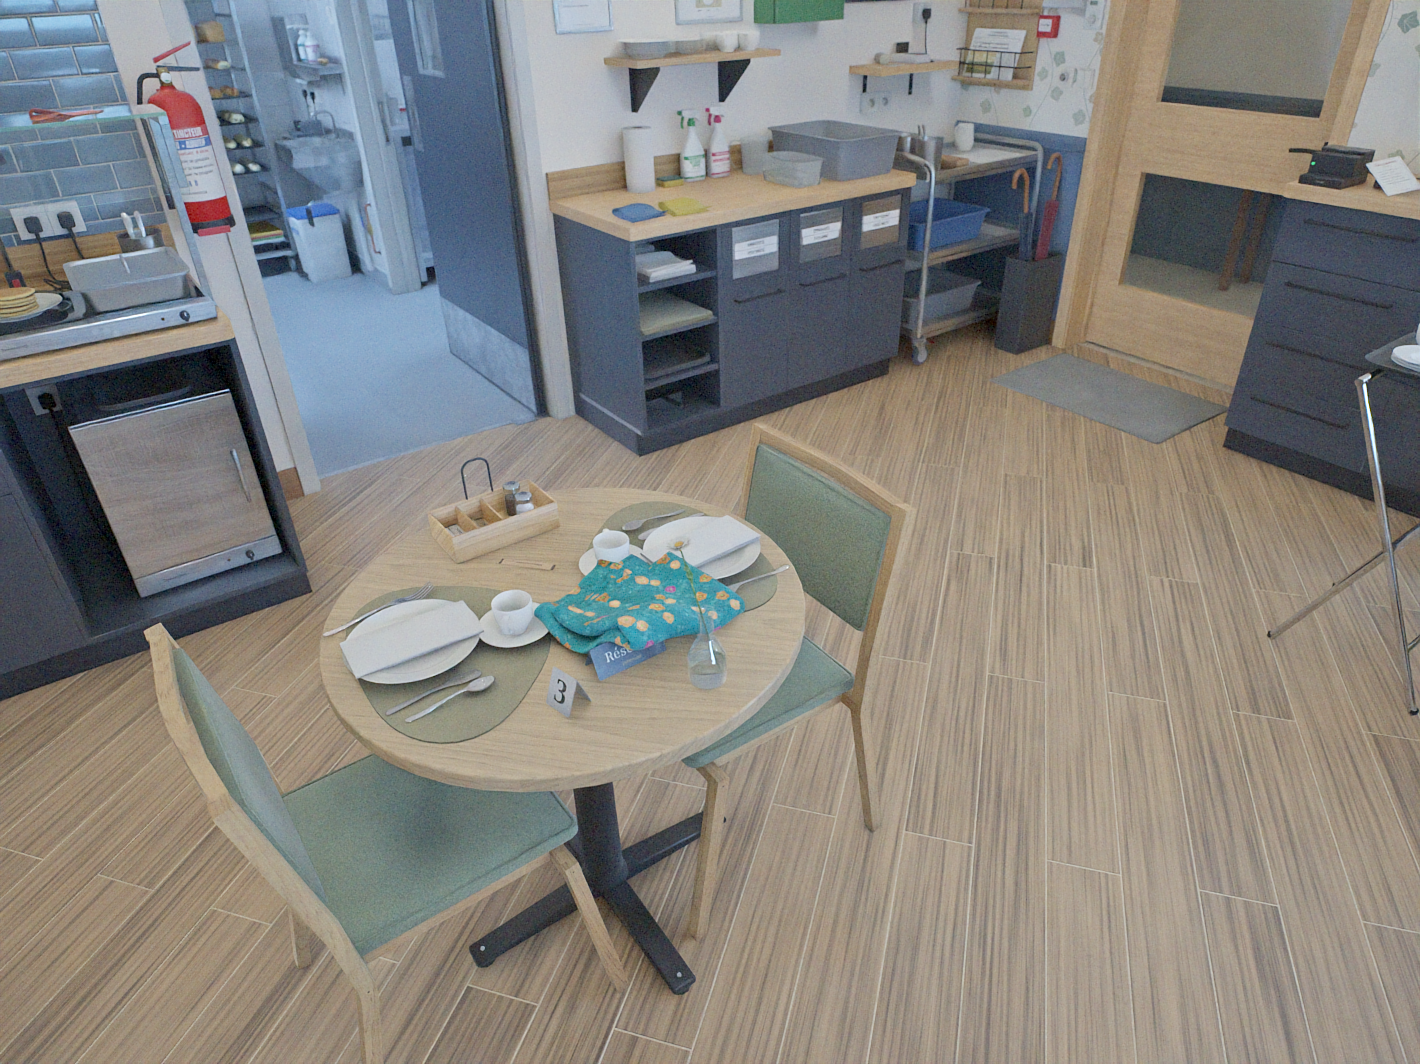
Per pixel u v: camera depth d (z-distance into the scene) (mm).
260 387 3207
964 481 3435
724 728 1307
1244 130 3722
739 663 1411
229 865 2024
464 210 3911
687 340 3780
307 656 2640
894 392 4150
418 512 3327
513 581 1612
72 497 2936
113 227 2758
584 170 3556
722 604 1486
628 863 1943
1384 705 2372
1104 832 2051
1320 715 2347
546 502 1770
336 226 5734
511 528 1700
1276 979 1746
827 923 1873
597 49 3406
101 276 2331
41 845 2080
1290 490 3327
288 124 6109
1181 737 2293
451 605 1503
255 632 2741
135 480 2523
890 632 2677
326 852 1481
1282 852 1993
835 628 2699
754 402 3907
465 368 4513
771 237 3533
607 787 1766
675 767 2246
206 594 2697
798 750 2286
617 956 1694
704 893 1782
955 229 4280
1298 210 3090
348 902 1402
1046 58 4139
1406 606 2726
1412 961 1769
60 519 2942
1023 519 3195
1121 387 4135
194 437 2566
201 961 1827
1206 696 2417
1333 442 3244
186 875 2004
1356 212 2955
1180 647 2590
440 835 1513
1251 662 2528
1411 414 3018
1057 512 3230
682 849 2038
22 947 1860
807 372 3948
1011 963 1789
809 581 1854
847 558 1750
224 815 1078
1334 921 1847
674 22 3537
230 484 2678
